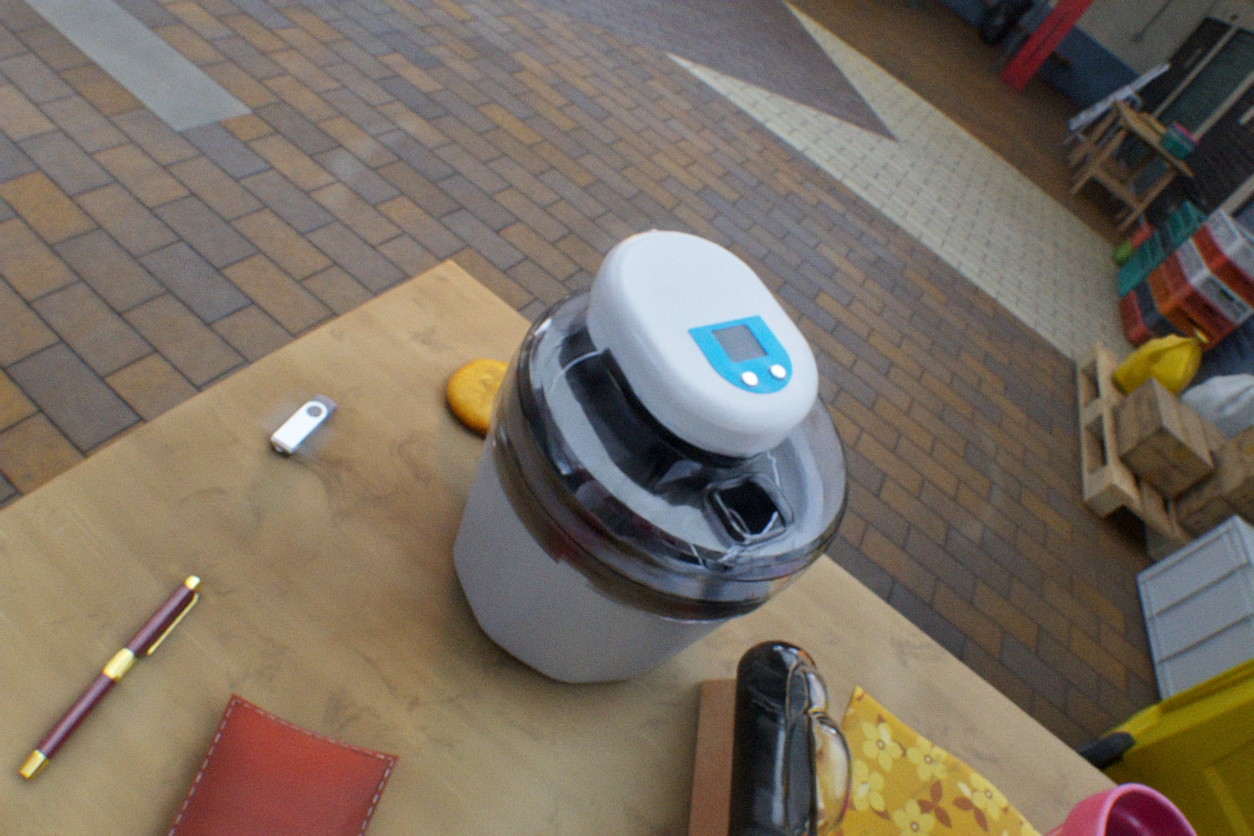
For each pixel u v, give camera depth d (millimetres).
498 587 437
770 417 365
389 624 463
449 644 472
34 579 379
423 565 499
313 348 573
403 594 480
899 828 527
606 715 488
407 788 405
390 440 551
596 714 486
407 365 605
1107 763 1605
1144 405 2762
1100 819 450
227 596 427
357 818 365
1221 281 3770
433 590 491
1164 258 4471
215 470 473
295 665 421
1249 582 2039
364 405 561
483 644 482
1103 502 2619
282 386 538
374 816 388
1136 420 2747
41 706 343
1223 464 2567
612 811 448
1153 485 2684
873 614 661
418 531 514
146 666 382
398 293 653
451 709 446
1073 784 633
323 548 475
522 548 398
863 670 613
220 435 491
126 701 366
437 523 524
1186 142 5552
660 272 403
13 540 386
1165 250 4448
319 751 373
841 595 658
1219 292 4144
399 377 593
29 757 320
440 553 511
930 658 657
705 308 397
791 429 381
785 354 395
